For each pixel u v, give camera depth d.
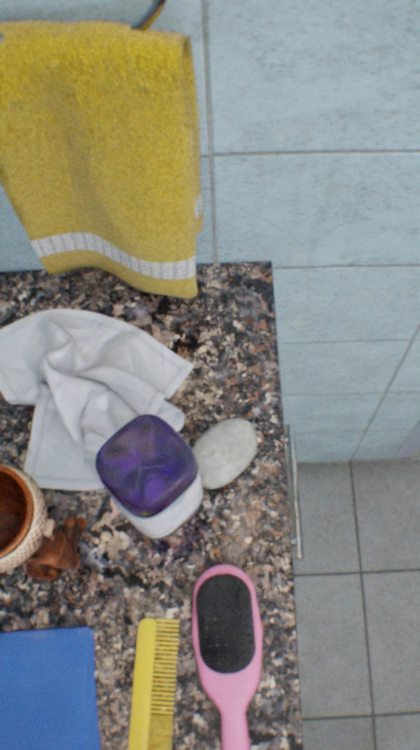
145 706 0.590
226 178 0.665
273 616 0.625
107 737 0.583
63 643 0.614
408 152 0.632
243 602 0.611
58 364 0.714
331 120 0.595
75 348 0.753
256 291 0.779
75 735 0.577
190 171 0.547
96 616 0.630
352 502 1.495
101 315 0.770
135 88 0.468
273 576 0.641
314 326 0.950
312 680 1.337
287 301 0.886
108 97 0.478
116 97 0.477
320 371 1.088
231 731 0.567
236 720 0.570
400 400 1.209
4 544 0.520
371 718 1.300
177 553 0.654
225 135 0.611
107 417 0.717
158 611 0.631
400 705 1.308
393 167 0.652
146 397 0.688
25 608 0.635
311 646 1.366
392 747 1.273
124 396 0.701
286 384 1.133
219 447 0.662
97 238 0.660
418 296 0.878
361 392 1.171
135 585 0.642
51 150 0.543
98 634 0.623
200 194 0.651
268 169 0.654
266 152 0.632
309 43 0.517
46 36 0.451
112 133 0.507
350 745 1.279
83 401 0.687
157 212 0.579
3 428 0.717
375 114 0.587
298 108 0.581
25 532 0.469
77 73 0.462
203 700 0.595
